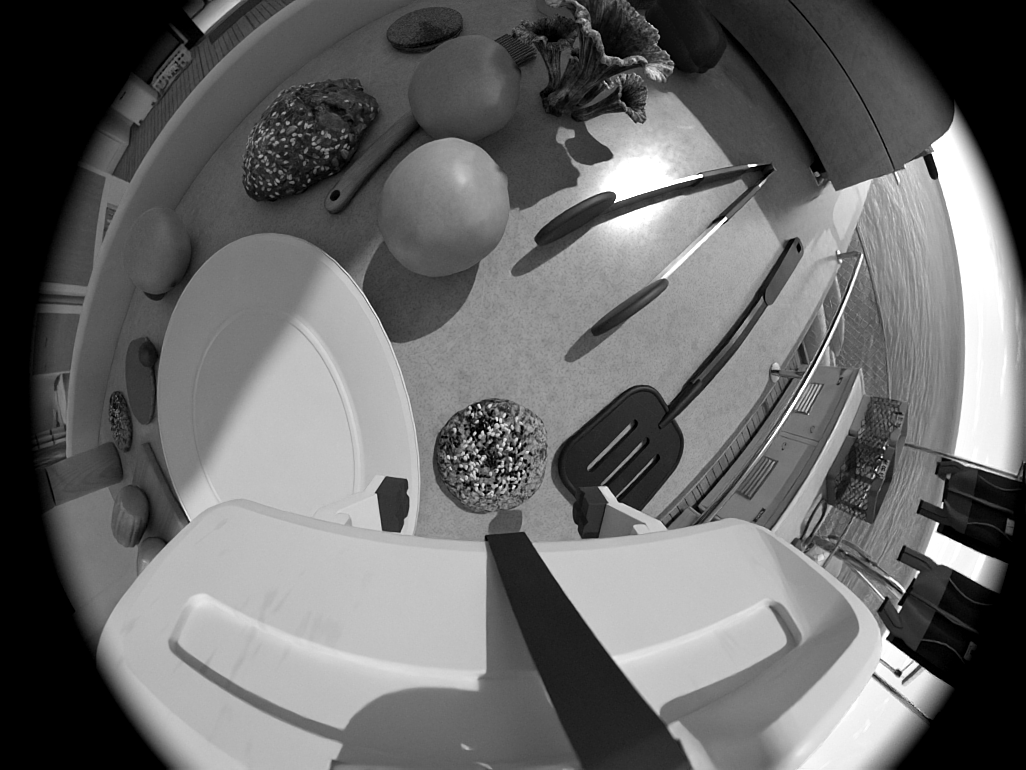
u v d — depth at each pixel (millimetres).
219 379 132
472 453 161
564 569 63
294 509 154
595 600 54
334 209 135
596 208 144
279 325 139
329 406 151
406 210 98
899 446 669
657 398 186
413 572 55
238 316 130
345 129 115
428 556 61
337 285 132
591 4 70
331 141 112
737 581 55
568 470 180
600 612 50
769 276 193
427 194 94
